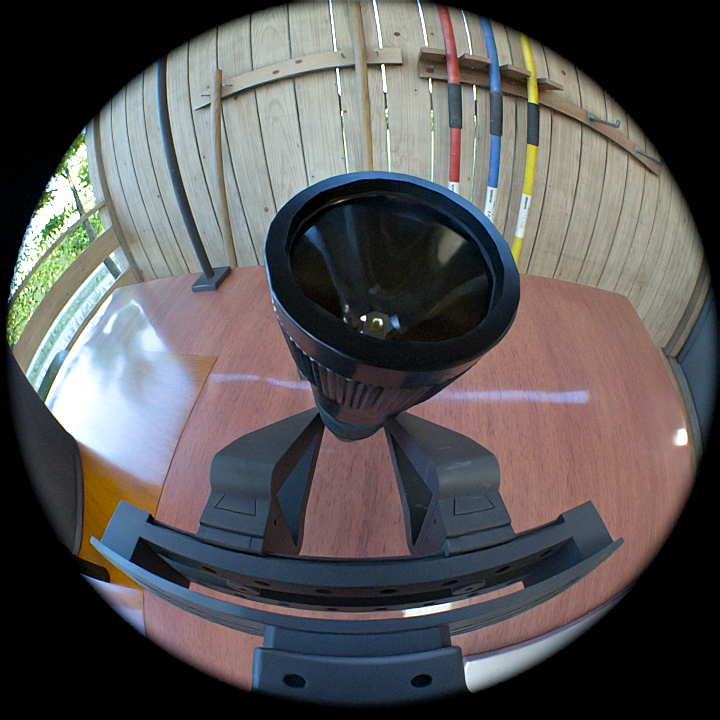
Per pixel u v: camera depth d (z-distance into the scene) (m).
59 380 0.308
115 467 0.204
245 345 0.322
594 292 0.359
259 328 0.340
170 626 0.088
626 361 0.255
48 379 0.528
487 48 0.281
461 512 0.061
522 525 0.164
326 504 0.197
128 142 0.572
